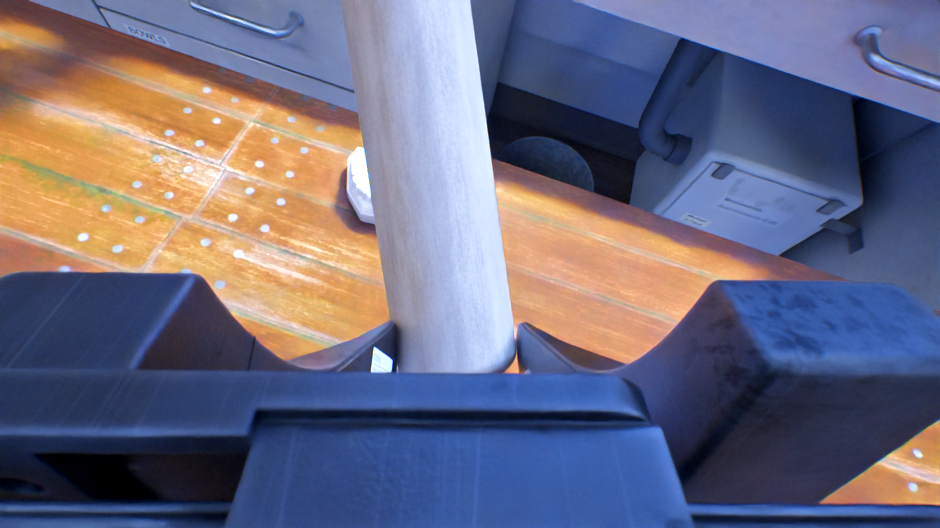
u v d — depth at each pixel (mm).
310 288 345
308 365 86
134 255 338
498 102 1353
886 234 830
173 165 373
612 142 1356
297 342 327
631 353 358
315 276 350
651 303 379
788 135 888
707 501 57
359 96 144
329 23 518
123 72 405
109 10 607
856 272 866
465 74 141
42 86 388
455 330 140
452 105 137
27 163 357
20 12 417
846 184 854
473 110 143
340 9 498
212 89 410
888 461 349
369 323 340
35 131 369
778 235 965
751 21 388
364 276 355
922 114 413
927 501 340
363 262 360
